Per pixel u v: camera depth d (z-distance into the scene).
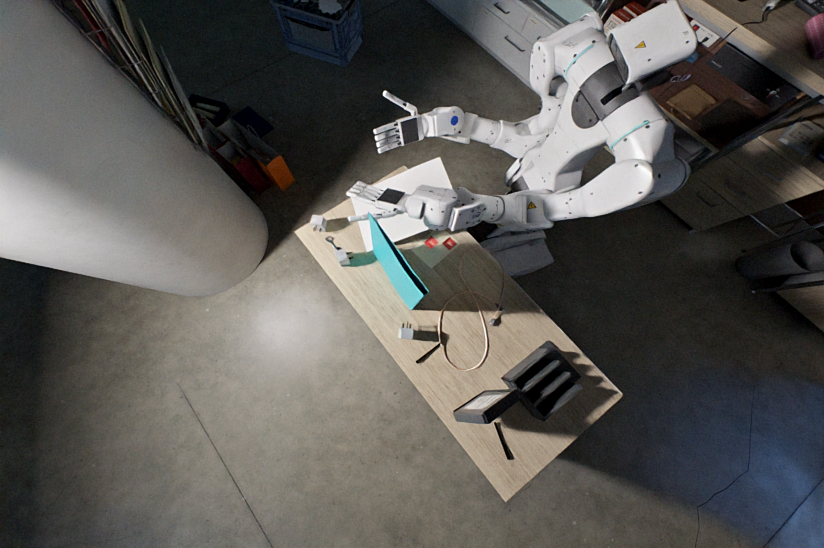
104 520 1.555
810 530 1.558
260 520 1.559
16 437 1.662
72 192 0.838
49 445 1.651
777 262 1.742
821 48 1.186
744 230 2.037
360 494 1.593
